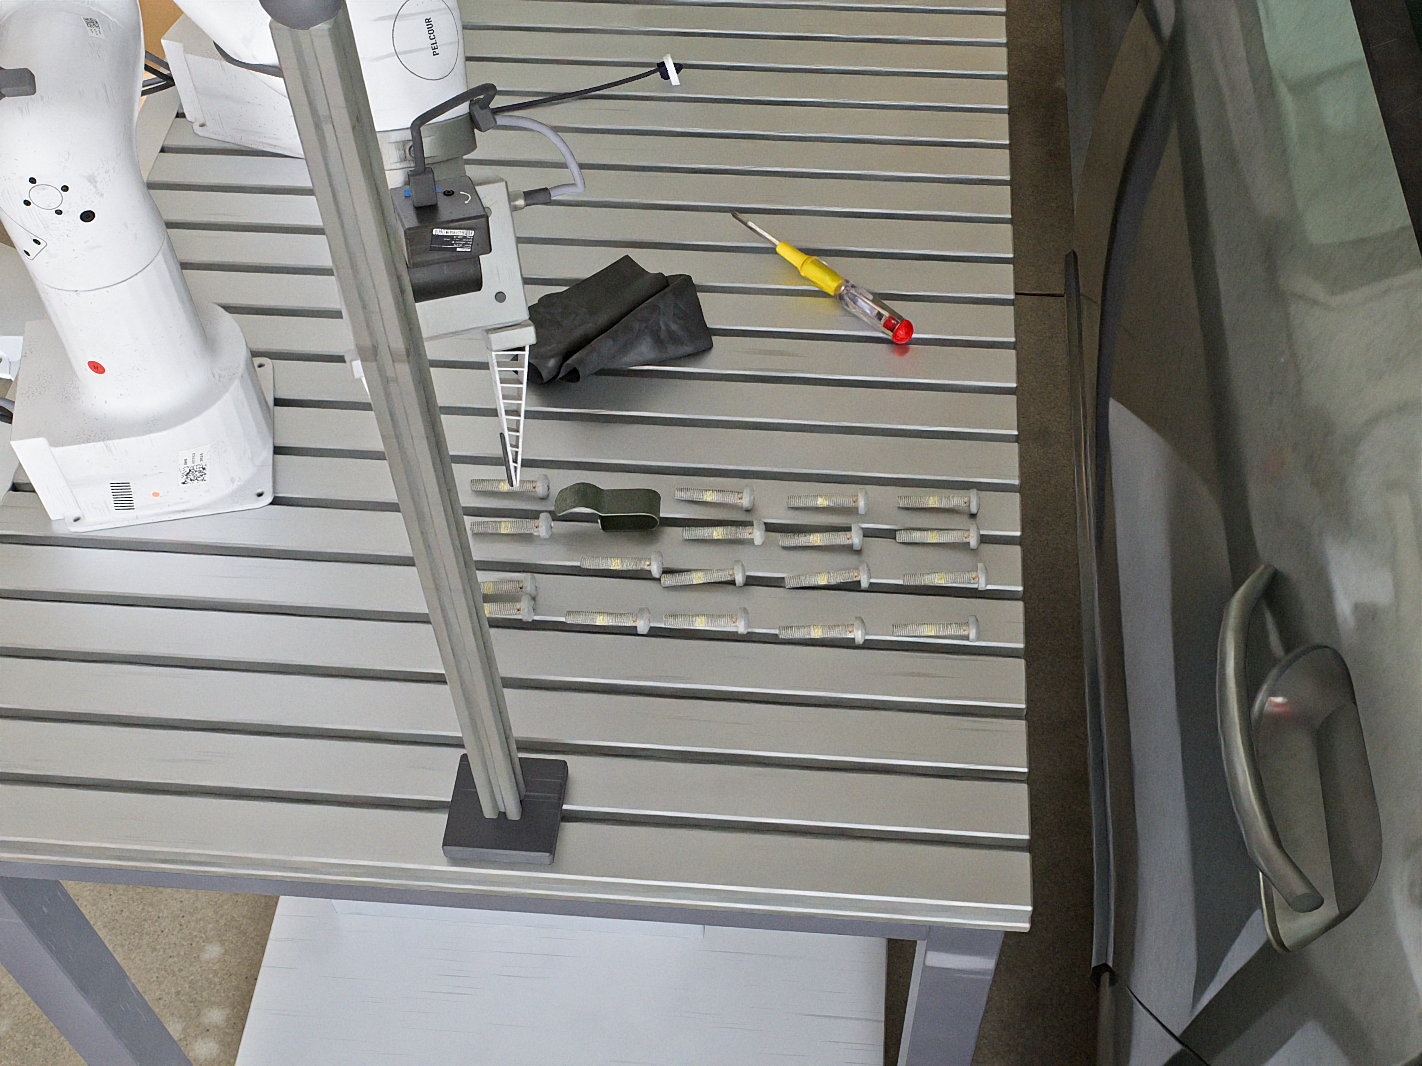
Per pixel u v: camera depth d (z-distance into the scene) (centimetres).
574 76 133.6
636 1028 143.0
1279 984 80.0
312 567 104.0
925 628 99.2
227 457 105.5
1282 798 86.2
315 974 146.6
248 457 107.3
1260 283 100.4
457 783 93.0
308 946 148.2
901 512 105.7
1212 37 116.8
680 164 126.8
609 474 108.1
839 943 147.3
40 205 89.1
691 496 106.0
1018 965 170.3
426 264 82.9
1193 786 94.7
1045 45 263.5
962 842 92.6
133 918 175.6
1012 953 171.1
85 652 100.8
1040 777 183.5
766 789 93.7
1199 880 91.6
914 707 97.8
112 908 176.3
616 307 112.3
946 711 97.8
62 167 88.0
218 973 171.6
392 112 86.5
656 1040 142.3
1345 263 94.3
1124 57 135.6
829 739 95.6
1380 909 74.1
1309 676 86.4
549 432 110.4
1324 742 85.9
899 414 110.7
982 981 98.1
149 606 103.9
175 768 95.4
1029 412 216.3
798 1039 142.1
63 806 94.0
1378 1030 71.8
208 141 129.6
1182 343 109.2
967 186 124.5
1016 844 92.2
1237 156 108.0
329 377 113.9
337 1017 144.2
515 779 90.6
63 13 92.2
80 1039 118.6
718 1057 141.3
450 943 148.1
